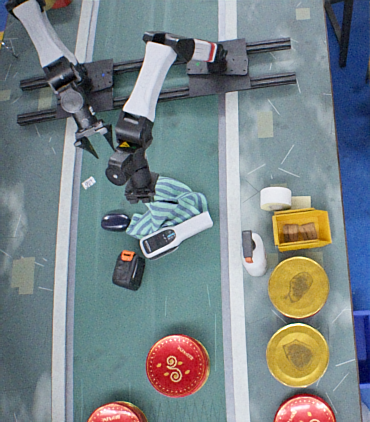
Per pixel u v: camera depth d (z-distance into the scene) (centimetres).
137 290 147.5
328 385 140.1
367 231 230.8
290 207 150.6
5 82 167.0
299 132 161.9
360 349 214.4
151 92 118.3
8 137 160.9
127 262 140.0
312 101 165.1
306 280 143.3
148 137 120.5
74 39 172.0
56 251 150.0
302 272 143.9
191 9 176.1
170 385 134.5
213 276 149.1
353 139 243.6
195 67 163.3
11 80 167.3
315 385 140.1
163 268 149.5
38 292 146.3
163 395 139.1
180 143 161.1
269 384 140.0
